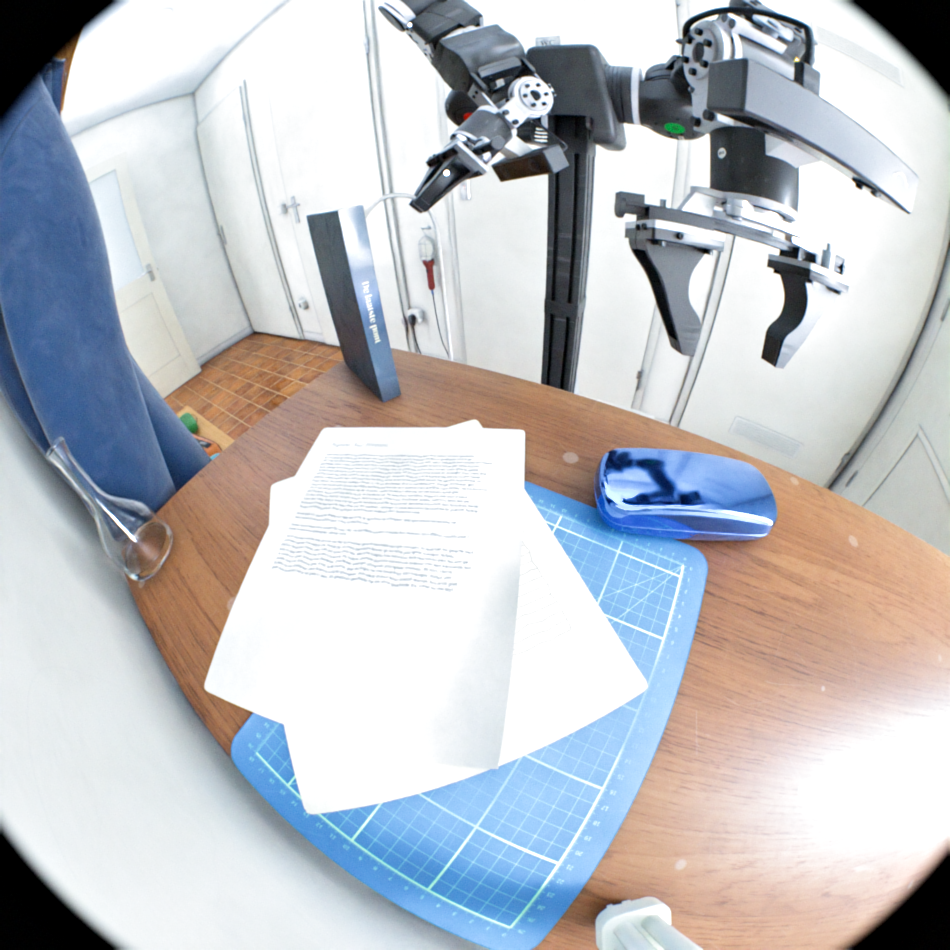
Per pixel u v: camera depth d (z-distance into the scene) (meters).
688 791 0.126
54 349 0.154
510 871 0.106
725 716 0.153
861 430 0.878
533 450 0.319
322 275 0.354
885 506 0.691
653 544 0.241
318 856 0.115
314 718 0.166
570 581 0.226
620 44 0.489
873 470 0.806
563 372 0.668
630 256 1.056
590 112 0.295
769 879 0.063
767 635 0.182
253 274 2.233
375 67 0.820
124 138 0.824
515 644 0.199
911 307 0.495
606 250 1.086
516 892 0.096
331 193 1.420
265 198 1.654
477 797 0.138
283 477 0.312
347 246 0.256
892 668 0.129
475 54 0.206
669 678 0.175
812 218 0.591
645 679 0.177
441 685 0.183
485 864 0.110
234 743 0.148
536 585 0.226
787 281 0.155
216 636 0.201
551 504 0.272
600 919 0.068
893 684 0.119
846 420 0.907
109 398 0.237
